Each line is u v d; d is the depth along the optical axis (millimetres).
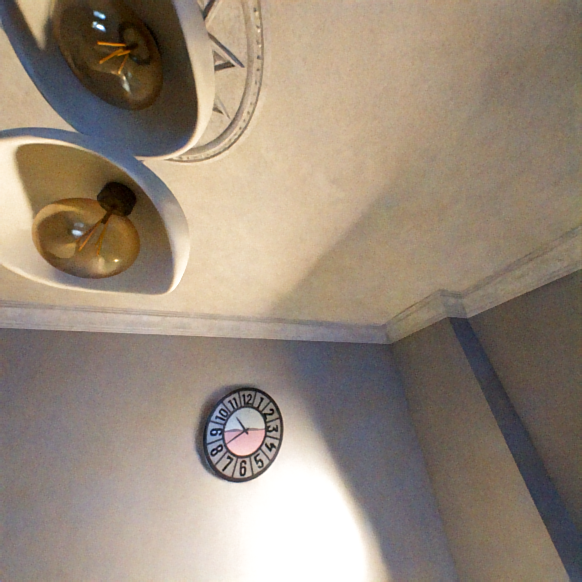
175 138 327
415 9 439
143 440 1255
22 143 193
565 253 1071
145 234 352
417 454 1581
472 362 1346
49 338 1400
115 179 291
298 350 1773
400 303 1602
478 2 435
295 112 579
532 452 1130
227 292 1367
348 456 1467
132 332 1531
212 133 606
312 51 484
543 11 448
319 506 1294
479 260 1182
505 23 460
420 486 1478
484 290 1393
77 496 1086
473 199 839
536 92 562
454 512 1335
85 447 1182
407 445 1596
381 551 1257
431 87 545
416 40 475
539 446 1128
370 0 427
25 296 1314
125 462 1190
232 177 725
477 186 791
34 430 1169
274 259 1105
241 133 605
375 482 1427
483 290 1395
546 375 1128
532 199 850
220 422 1369
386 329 1969
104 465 1165
